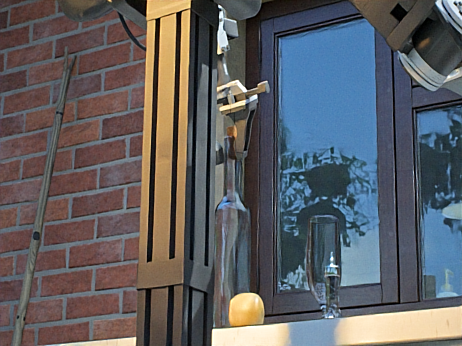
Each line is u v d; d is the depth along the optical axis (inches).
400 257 119.53
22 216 142.58
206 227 46.71
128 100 138.25
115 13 142.90
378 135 124.37
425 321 50.56
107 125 138.84
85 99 141.89
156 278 44.93
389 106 124.52
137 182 134.34
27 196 142.98
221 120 129.90
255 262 128.81
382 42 127.01
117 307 131.25
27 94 147.53
